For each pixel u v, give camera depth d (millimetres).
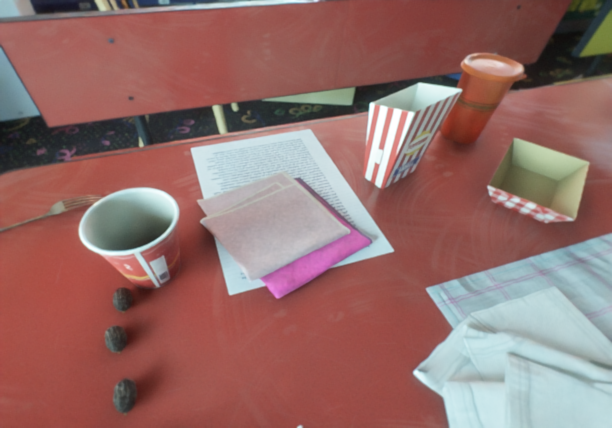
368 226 500
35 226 480
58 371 351
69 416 324
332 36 955
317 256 451
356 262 456
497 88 559
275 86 1014
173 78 903
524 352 366
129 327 385
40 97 835
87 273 431
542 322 402
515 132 685
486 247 480
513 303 417
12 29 721
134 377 349
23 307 397
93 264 440
